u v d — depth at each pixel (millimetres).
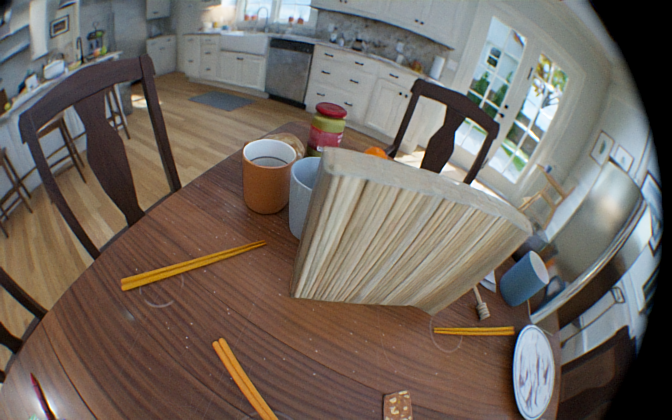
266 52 2346
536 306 281
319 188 157
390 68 1836
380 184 147
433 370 231
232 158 472
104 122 413
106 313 214
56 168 1379
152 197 1363
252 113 2452
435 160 840
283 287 295
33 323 290
